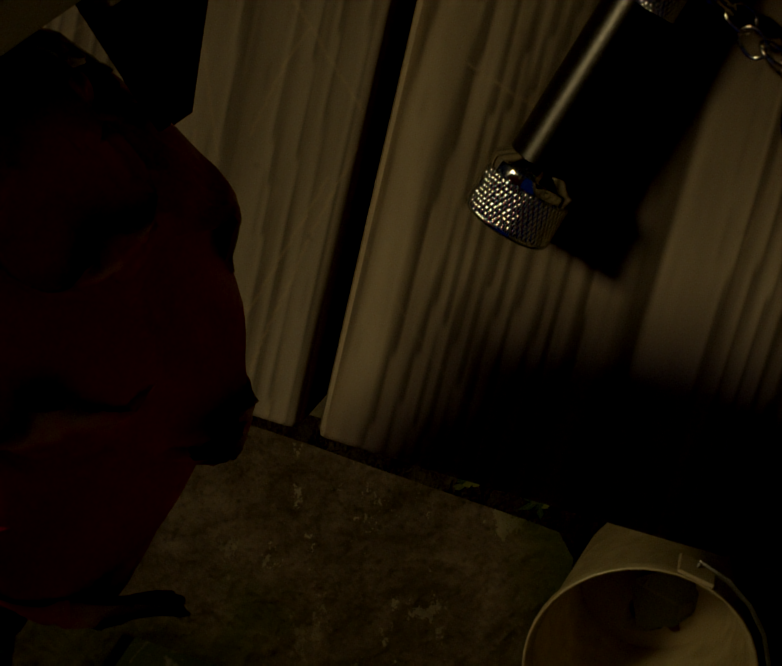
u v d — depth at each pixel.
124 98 0.187
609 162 0.283
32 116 0.165
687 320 0.288
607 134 0.282
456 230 0.294
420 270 0.298
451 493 1.239
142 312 0.185
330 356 0.325
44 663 1.389
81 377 0.183
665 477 0.297
